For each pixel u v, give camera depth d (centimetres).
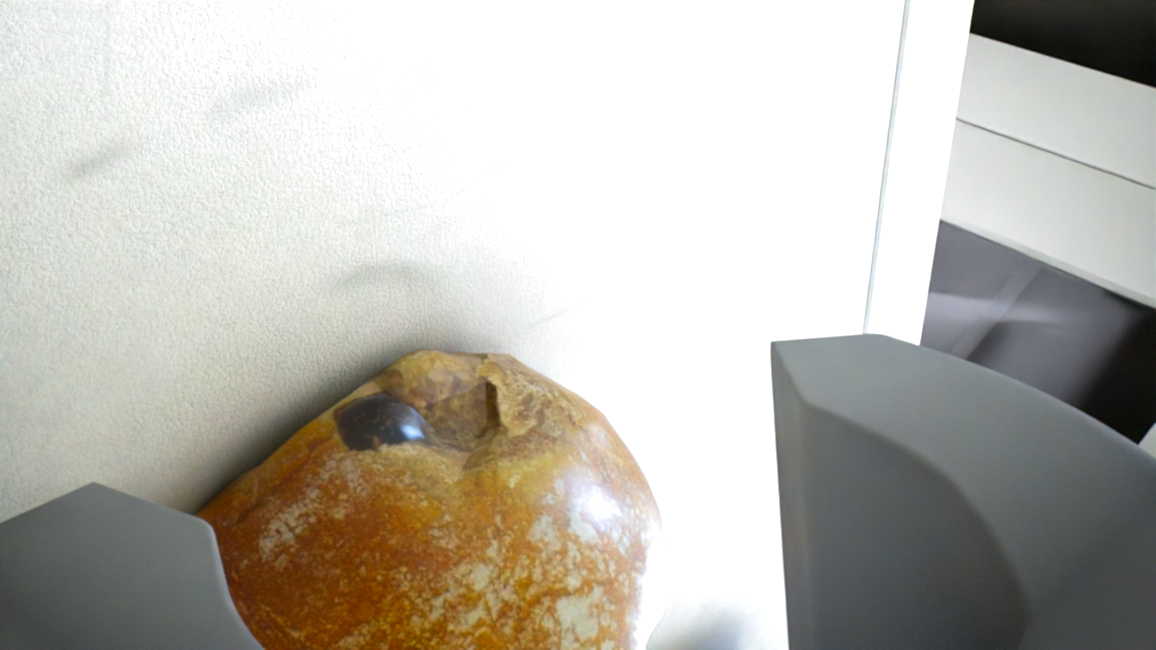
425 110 29.4
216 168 26.5
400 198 30.0
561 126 32.5
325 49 27.0
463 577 28.2
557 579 29.1
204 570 13.6
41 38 23.0
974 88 145.8
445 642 27.8
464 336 33.4
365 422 29.8
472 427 31.0
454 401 31.3
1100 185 131.4
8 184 23.7
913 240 46.6
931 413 15.0
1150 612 11.5
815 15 37.4
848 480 15.2
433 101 29.5
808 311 43.9
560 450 30.8
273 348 29.4
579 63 32.0
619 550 30.5
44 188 24.2
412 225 30.6
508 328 34.3
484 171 31.4
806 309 43.8
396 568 28.0
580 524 29.9
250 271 28.1
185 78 25.2
